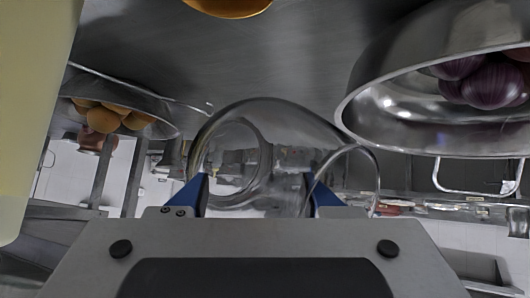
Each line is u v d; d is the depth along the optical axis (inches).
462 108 21.63
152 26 18.59
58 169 112.50
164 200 159.20
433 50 10.90
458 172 104.96
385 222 3.86
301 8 15.30
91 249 3.41
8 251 19.20
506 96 14.42
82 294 2.92
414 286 3.05
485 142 21.15
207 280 2.41
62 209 37.76
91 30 19.97
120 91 26.18
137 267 2.55
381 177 116.07
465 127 21.82
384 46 13.06
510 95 14.40
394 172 114.38
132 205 36.05
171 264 2.60
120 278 3.08
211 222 3.81
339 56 19.18
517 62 14.89
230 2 7.81
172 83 27.02
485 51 9.53
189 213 4.53
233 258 2.78
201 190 5.37
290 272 2.50
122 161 136.53
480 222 97.63
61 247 16.81
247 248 3.45
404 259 3.34
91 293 2.93
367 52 14.36
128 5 16.87
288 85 24.32
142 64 24.00
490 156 20.93
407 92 21.38
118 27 19.19
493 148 20.86
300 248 3.46
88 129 46.01
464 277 94.80
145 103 27.23
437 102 21.86
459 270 98.34
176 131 32.86
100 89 25.56
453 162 106.37
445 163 107.41
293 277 2.45
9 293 14.68
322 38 17.55
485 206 83.51
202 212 5.23
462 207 86.87
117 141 52.06
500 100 14.58
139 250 3.40
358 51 18.37
